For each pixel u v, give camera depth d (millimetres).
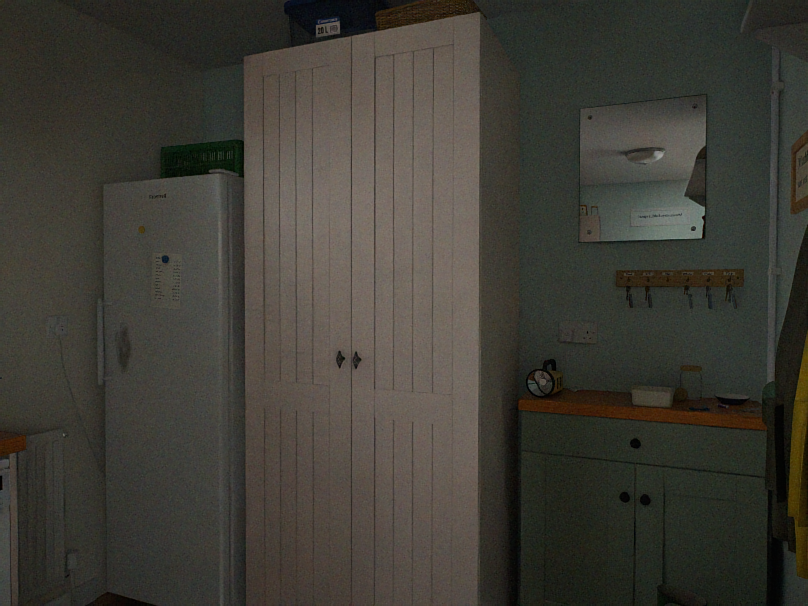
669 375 2182
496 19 2410
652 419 1929
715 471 1881
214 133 2988
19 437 1522
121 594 2396
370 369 1998
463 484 1876
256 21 2454
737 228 2086
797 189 1677
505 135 2147
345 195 2023
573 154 2301
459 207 1864
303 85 2085
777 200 1988
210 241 2181
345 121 2018
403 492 1964
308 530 2113
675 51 2153
